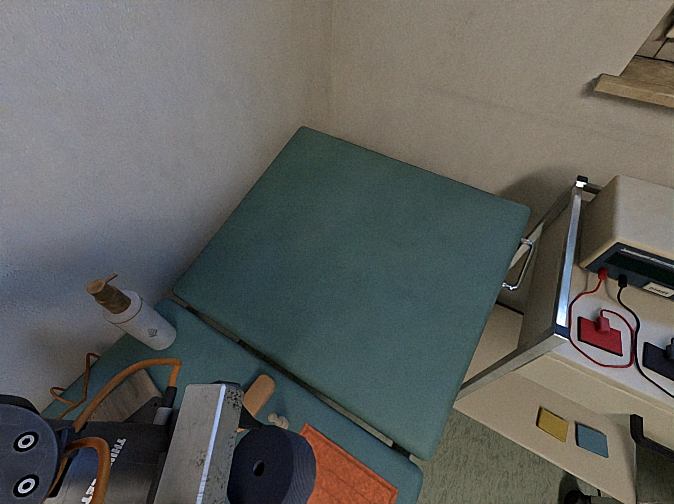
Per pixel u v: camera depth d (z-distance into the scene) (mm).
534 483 971
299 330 596
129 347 593
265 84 715
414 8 712
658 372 452
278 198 733
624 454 808
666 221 499
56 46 384
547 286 589
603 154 721
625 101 637
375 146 1045
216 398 164
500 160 855
